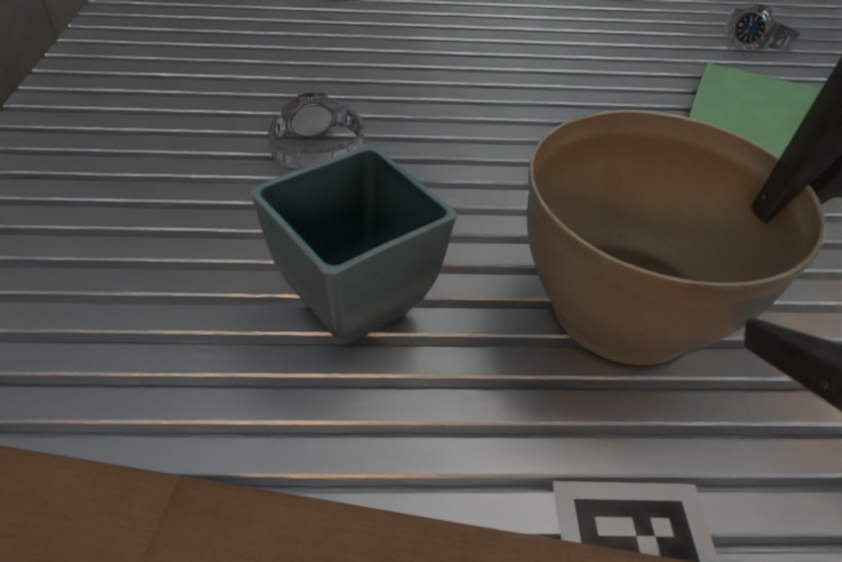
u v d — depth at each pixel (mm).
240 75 642
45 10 1437
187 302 439
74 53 657
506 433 384
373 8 767
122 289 434
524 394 390
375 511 329
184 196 506
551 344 429
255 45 688
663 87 665
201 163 537
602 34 756
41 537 313
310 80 645
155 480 336
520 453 362
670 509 342
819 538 340
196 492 332
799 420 386
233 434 375
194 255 460
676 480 360
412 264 370
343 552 314
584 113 621
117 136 558
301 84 635
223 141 561
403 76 656
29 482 332
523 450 363
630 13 792
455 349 411
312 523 324
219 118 586
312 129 560
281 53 678
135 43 682
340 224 429
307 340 419
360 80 647
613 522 336
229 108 598
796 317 445
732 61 714
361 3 776
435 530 324
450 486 359
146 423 365
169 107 595
